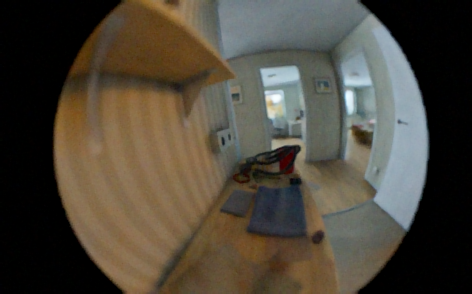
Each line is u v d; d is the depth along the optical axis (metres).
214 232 0.248
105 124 0.076
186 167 0.271
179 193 0.230
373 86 0.529
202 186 0.330
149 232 0.117
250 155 2.270
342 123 1.548
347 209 0.679
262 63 1.660
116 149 0.098
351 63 1.225
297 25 0.721
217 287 0.074
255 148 2.199
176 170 0.234
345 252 0.288
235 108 2.054
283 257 0.143
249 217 0.295
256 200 0.357
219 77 0.277
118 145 0.102
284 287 0.067
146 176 0.152
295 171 0.505
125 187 0.104
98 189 0.053
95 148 0.057
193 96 0.251
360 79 1.894
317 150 1.887
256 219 0.268
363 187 0.800
